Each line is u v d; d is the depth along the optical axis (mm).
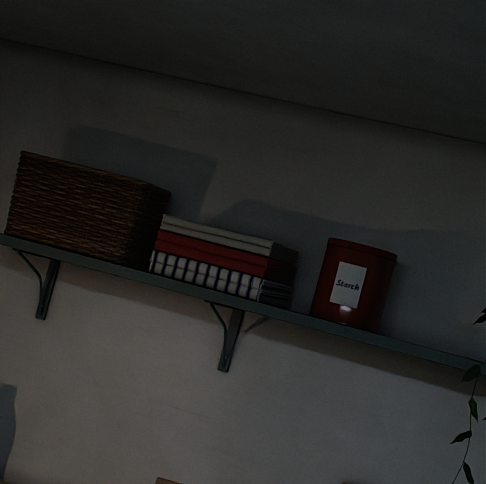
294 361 3111
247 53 2684
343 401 3067
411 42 2192
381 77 2561
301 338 3112
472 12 1901
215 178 3218
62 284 3304
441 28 2043
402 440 3019
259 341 3141
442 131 3011
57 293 3305
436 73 2388
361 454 3042
